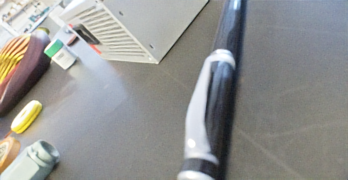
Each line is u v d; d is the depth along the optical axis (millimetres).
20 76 443
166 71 170
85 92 248
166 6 182
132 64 218
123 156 136
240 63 126
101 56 280
